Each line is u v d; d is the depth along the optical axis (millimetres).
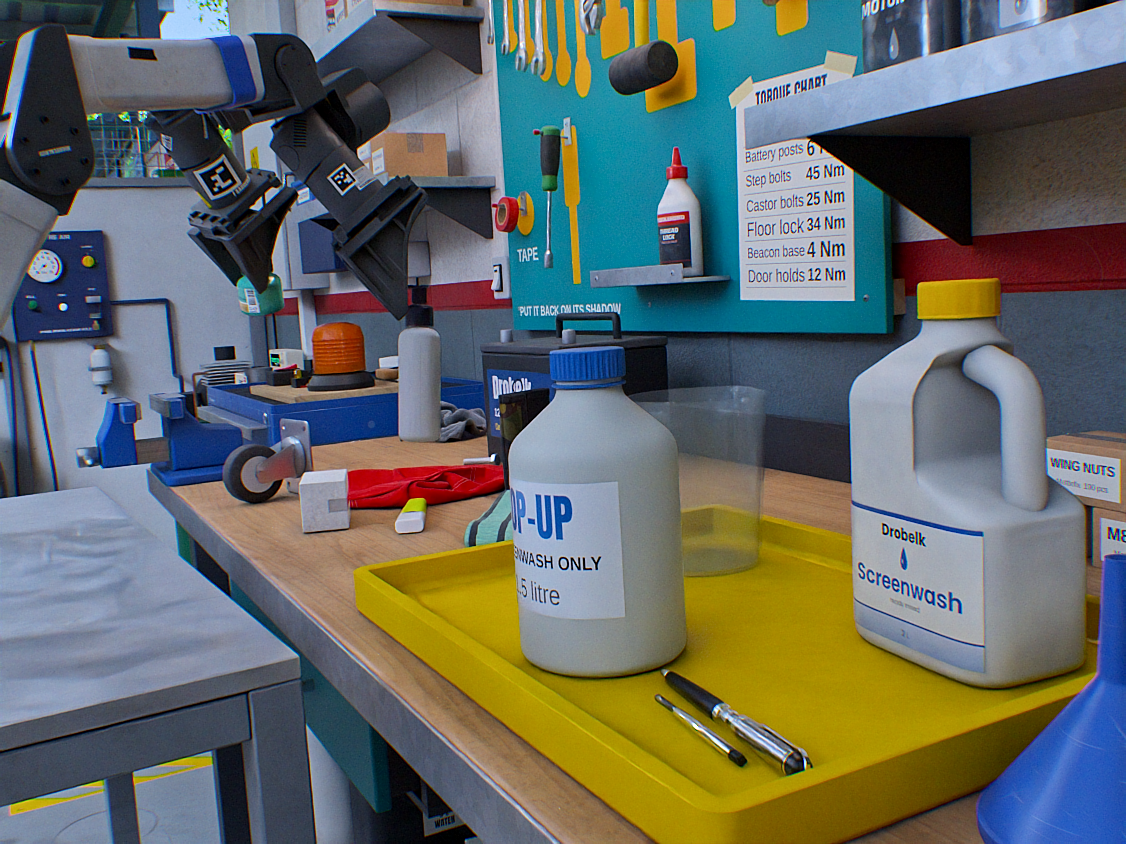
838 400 1307
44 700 622
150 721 634
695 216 1421
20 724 595
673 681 628
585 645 653
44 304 3610
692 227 1420
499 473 1388
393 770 954
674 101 1489
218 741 655
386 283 1031
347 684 785
